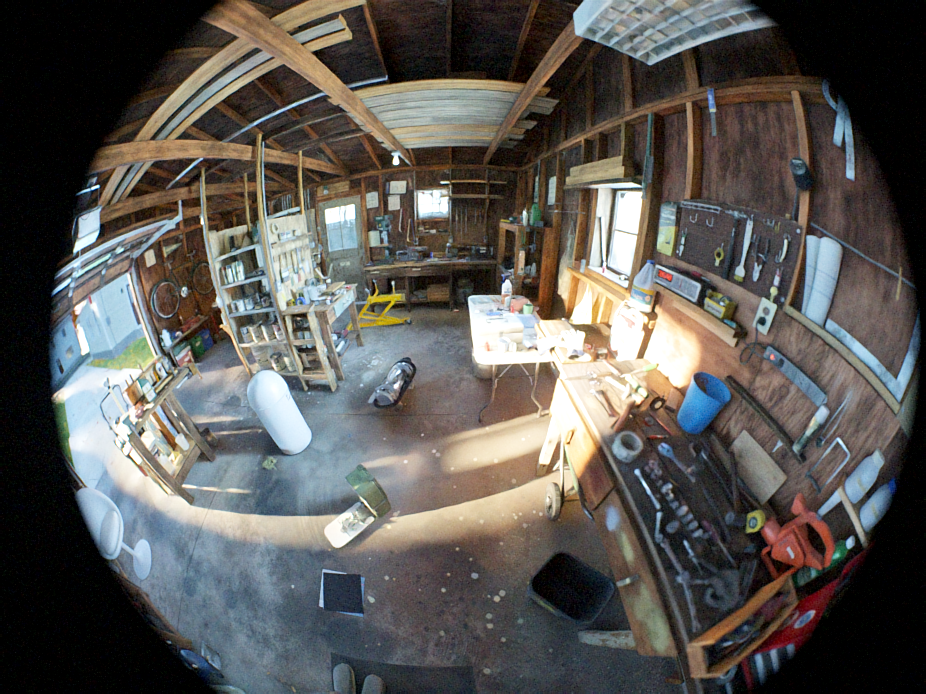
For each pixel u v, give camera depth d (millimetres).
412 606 799
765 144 283
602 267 1681
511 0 518
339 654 421
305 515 1144
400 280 4406
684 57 340
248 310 1894
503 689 376
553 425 1307
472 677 446
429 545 1146
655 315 1226
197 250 2428
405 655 526
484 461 1716
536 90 935
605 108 1208
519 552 1125
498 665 515
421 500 1412
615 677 323
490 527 1272
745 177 462
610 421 844
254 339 2066
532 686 381
